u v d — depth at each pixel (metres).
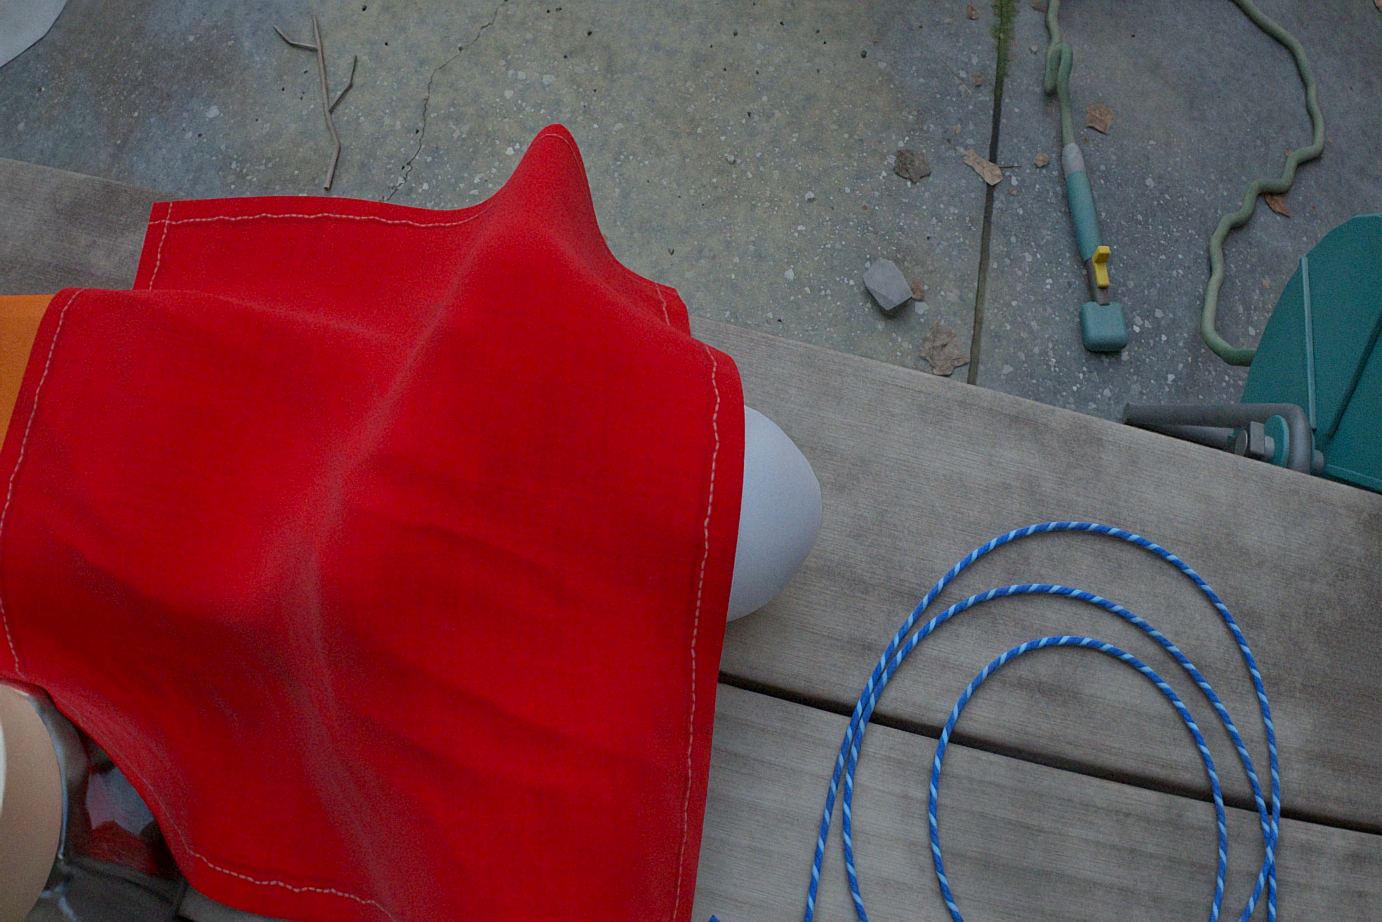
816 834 0.316
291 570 0.280
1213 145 1.460
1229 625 0.338
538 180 0.341
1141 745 0.326
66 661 0.306
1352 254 0.824
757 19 1.533
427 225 0.402
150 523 0.301
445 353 0.281
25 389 0.315
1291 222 1.412
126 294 0.331
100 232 0.398
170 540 0.303
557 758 0.269
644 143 1.446
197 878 0.295
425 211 0.407
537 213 0.319
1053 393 1.307
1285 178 1.418
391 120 1.463
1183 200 1.422
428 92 1.482
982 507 0.356
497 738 0.265
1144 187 1.429
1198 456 0.364
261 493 0.316
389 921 0.290
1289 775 0.321
